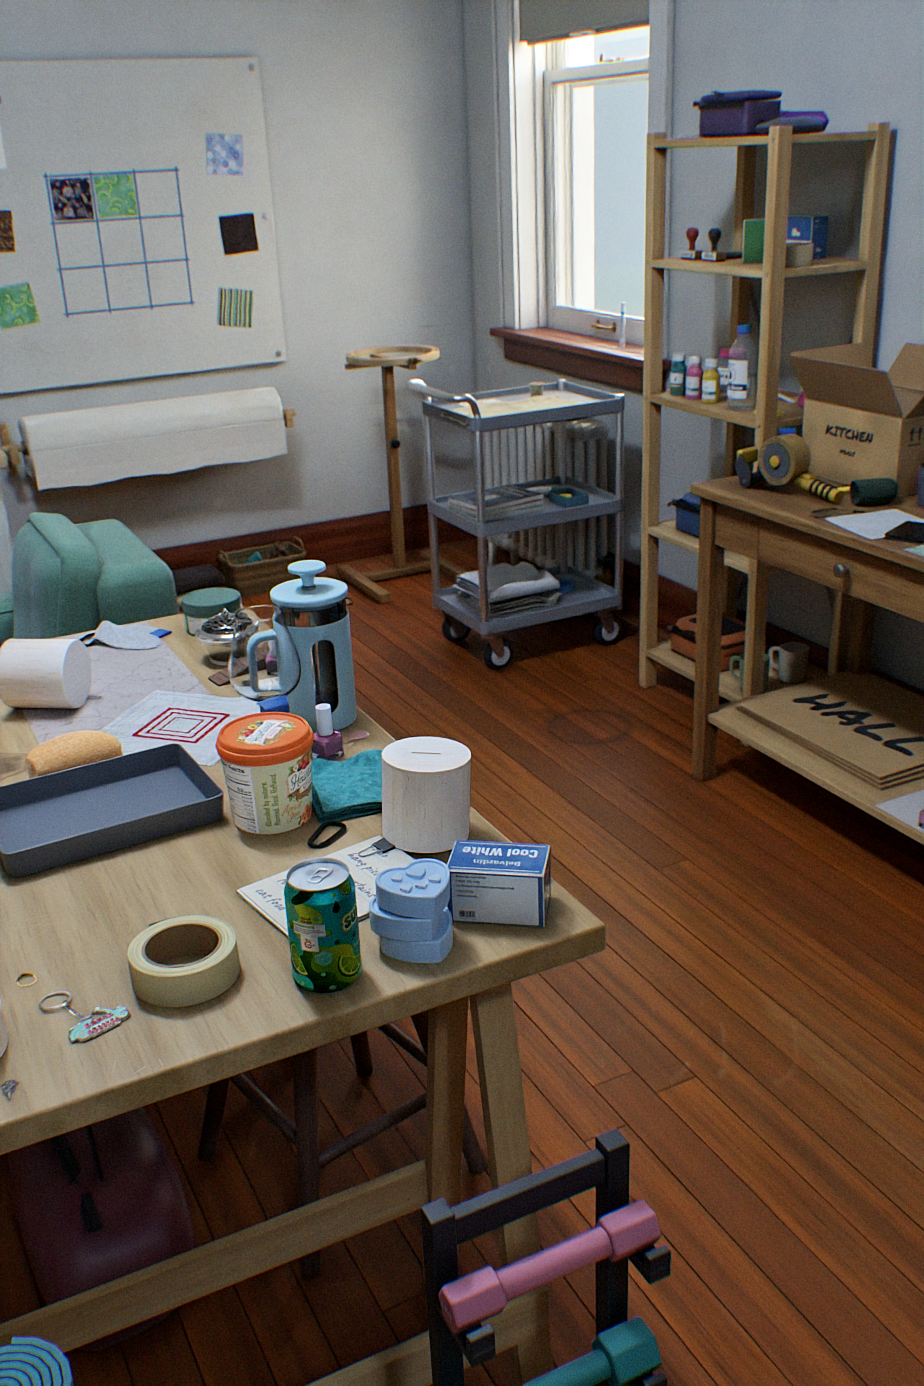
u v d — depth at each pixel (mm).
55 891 1425
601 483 4229
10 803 1601
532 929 1317
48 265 4203
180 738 1779
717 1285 1810
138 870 1459
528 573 4077
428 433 3909
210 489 4725
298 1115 1815
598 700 3703
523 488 4142
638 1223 1181
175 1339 1765
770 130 2825
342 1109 2173
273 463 4800
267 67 4333
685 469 3948
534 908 1311
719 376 3279
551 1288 1817
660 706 3645
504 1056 1452
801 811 3052
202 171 4320
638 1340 1240
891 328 3091
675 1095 2170
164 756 1685
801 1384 1662
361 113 4521
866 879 2765
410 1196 1720
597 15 3886
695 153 3597
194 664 2042
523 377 4716
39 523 2621
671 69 3600
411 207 4713
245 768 1484
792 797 3118
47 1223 1721
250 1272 1638
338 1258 1881
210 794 1593
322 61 4405
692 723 3532
